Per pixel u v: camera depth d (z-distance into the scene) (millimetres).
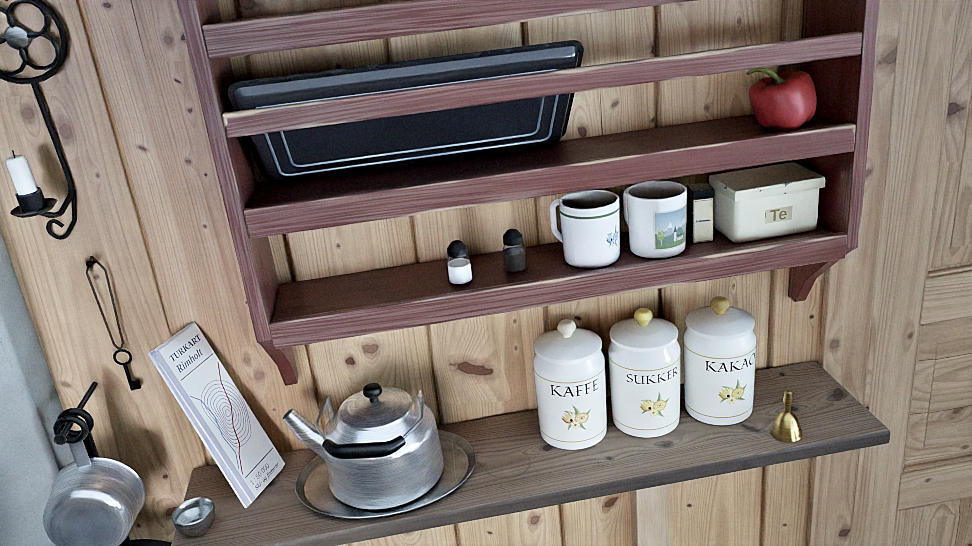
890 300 1363
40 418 1116
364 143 1045
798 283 1269
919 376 1451
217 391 1163
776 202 1126
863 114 1048
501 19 933
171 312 1161
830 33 1079
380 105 949
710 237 1153
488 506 1115
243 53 903
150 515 1281
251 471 1173
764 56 999
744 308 1308
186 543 1101
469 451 1214
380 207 994
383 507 1113
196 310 1166
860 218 1105
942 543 1611
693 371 1210
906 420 1467
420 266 1177
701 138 1096
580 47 970
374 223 1159
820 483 1451
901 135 1252
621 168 1023
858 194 1091
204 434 1129
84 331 1152
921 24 1189
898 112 1221
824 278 1308
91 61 1027
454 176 1047
